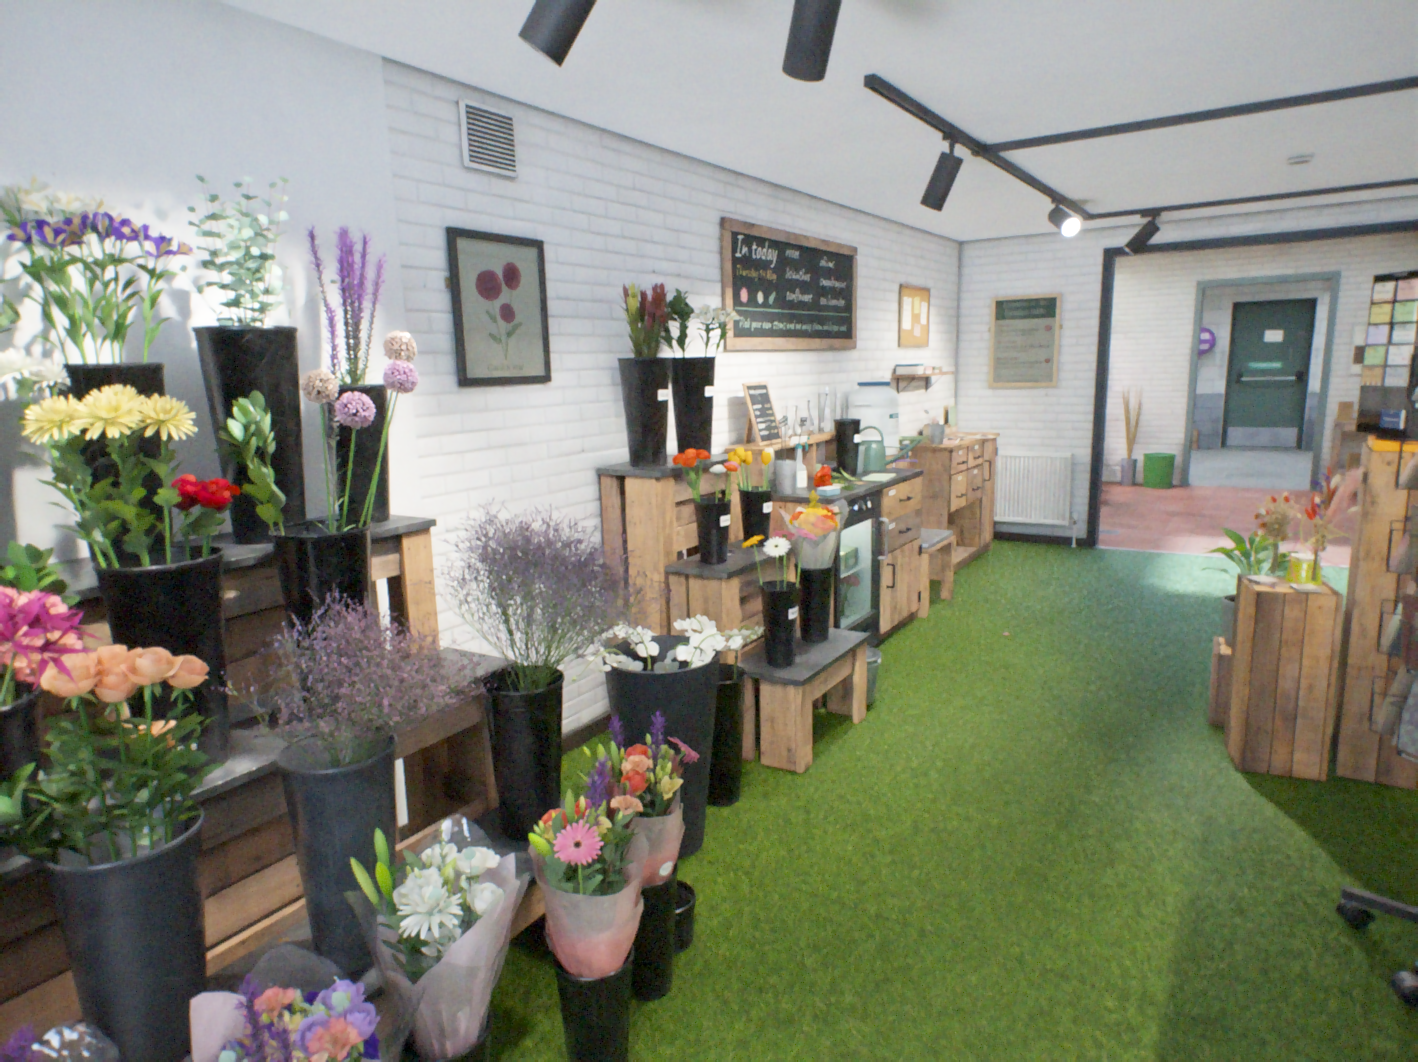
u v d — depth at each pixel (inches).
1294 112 140.91
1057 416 276.99
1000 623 201.15
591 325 137.46
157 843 60.86
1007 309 278.95
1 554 76.54
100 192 80.68
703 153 154.22
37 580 62.76
